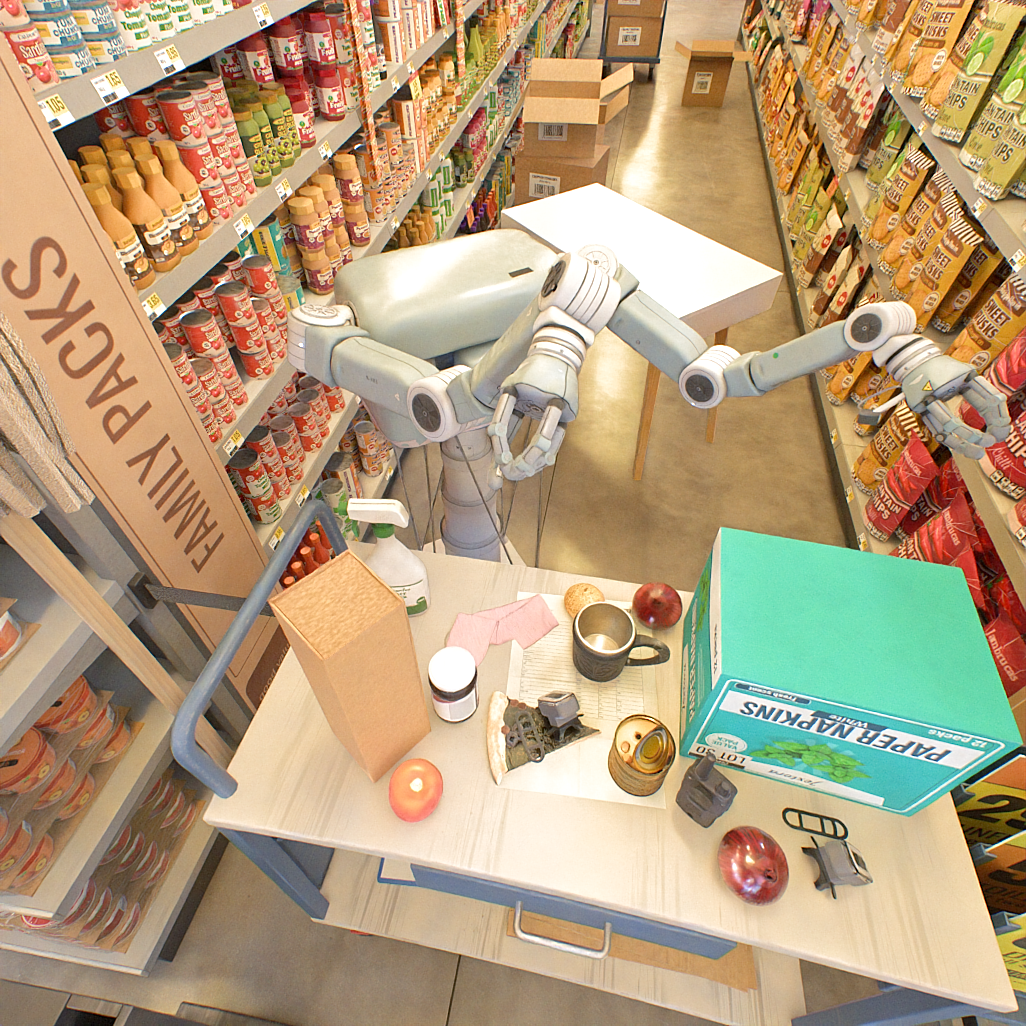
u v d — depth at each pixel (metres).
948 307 2.082
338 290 1.119
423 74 2.524
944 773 0.762
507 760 0.893
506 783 0.883
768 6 5.914
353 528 0.918
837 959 0.761
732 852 0.776
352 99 1.922
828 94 3.683
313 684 0.789
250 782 0.889
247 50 1.573
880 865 0.826
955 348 1.890
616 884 0.804
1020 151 1.759
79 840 1.142
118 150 1.197
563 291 0.631
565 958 1.299
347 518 2.082
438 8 2.555
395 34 2.208
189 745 0.781
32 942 1.376
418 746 0.919
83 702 1.110
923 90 2.415
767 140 4.718
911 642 0.760
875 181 2.908
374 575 0.701
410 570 0.982
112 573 1.053
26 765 1.029
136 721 1.284
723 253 2.253
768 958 1.305
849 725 0.739
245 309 1.418
